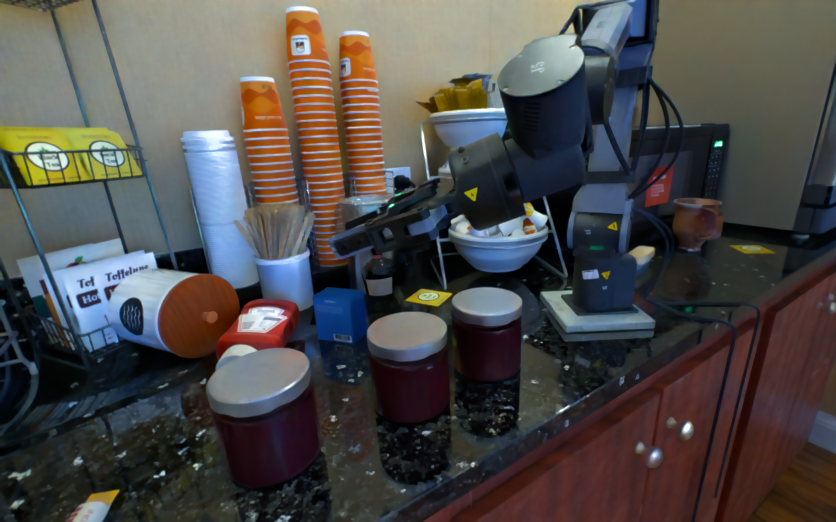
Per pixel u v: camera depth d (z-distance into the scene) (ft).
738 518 3.468
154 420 1.411
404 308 2.248
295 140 2.707
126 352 1.908
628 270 1.917
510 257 2.400
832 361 4.164
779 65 3.048
